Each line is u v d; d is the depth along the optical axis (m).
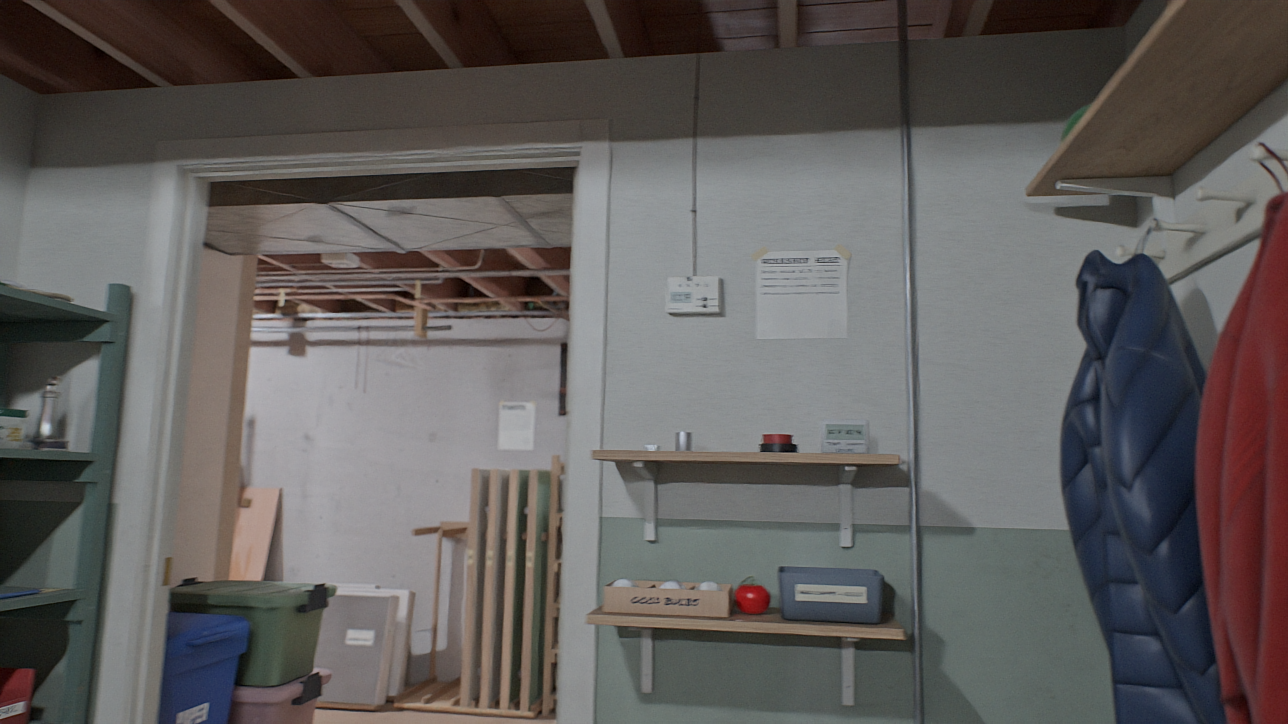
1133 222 1.835
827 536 1.847
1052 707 1.727
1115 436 1.300
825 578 1.654
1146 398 1.307
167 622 2.393
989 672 1.756
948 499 1.817
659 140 2.040
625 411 1.959
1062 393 1.809
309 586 2.899
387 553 5.166
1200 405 1.315
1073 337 1.822
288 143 2.192
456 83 2.151
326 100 2.206
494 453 5.145
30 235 2.297
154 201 2.234
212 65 2.448
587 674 1.877
